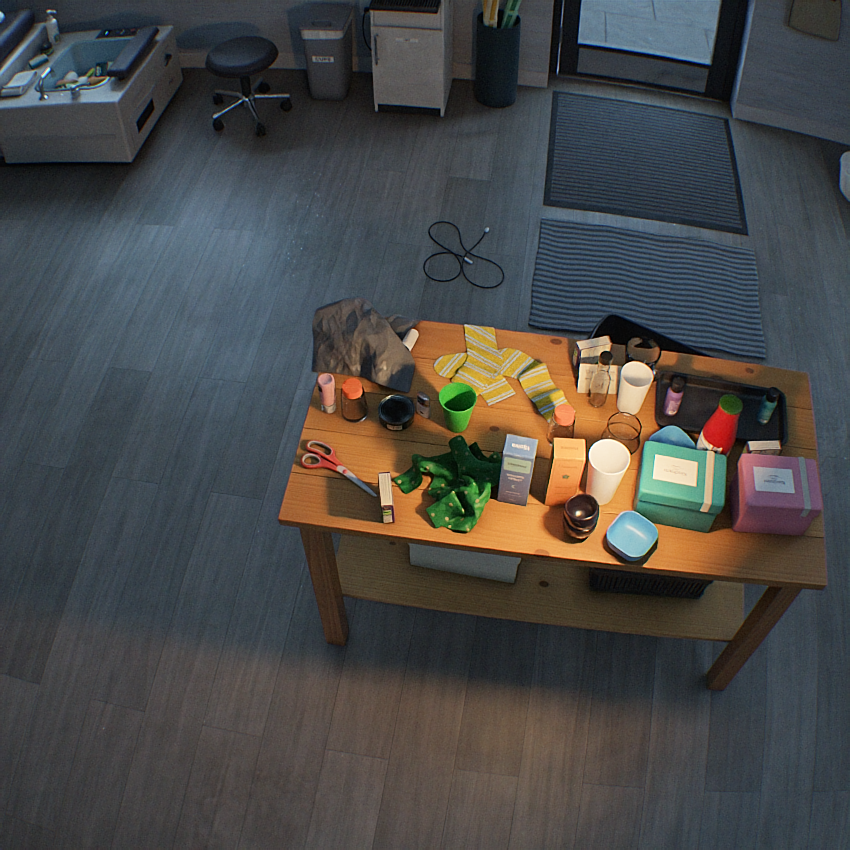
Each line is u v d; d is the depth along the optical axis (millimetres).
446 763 2463
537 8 3940
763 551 1966
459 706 2561
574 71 4351
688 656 2626
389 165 3937
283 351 3327
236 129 4133
